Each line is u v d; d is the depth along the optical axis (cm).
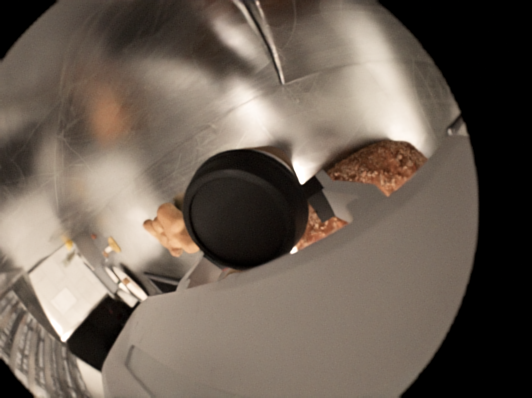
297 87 10.1
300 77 9.2
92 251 77.6
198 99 8.0
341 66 6.9
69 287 110.9
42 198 6.0
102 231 54.8
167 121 9.3
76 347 153.5
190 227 8.2
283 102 11.4
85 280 130.0
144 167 21.5
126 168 15.4
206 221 7.8
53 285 95.2
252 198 6.2
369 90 6.7
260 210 6.3
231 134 15.2
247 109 13.2
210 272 10.1
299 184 5.9
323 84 8.8
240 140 15.2
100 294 139.5
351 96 8.1
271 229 6.4
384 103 6.4
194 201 7.5
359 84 7.0
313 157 12.7
